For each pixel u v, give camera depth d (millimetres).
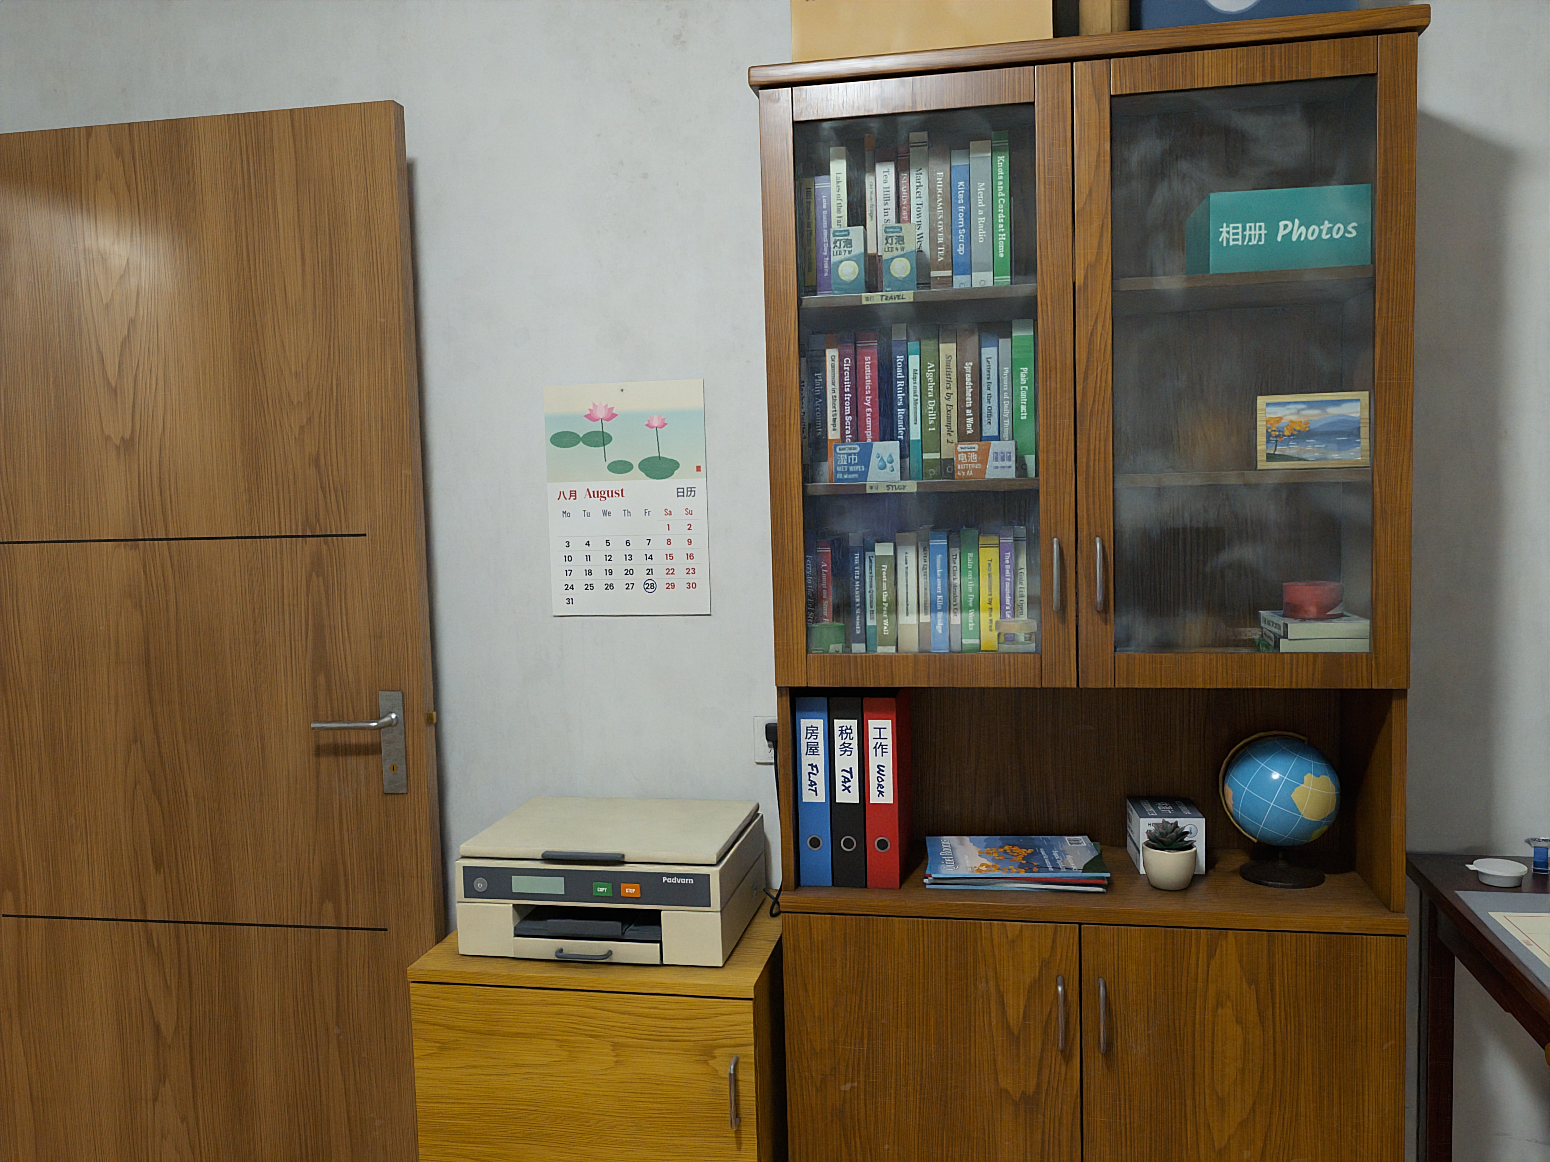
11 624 2342
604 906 1962
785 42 2193
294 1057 2314
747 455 2266
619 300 2287
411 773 2227
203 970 2332
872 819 1975
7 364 2299
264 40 2376
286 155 2172
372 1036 2283
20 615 2337
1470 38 1990
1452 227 2017
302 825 2272
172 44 2412
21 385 2297
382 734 2225
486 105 2304
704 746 2326
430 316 2358
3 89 2489
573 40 2264
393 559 2199
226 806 2295
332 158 2158
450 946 2063
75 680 2328
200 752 2296
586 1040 1928
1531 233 1997
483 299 2336
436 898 2251
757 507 2270
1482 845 2085
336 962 2283
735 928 2020
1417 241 2029
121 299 2249
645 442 2294
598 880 1958
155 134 2211
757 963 1953
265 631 2253
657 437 2289
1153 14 1850
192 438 2247
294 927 2291
